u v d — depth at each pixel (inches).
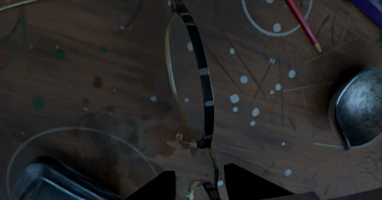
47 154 7.63
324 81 9.86
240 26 8.17
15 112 6.92
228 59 8.41
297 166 10.91
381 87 9.72
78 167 8.09
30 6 6.17
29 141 7.32
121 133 8.17
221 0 7.72
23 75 6.69
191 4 7.51
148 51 7.59
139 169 8.77
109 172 8.48
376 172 12.92
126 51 7.40
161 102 8.23
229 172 3.75
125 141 8.29
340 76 10.02
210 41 8.04
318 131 10.61
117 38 7.21
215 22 7.89
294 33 8.80
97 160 8.22
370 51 10.09
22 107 6.95
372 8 8.15
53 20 6.50
